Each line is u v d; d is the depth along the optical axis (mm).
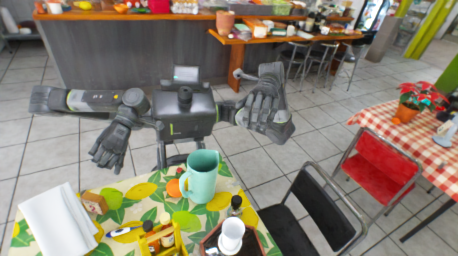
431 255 1615
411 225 1791
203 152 866
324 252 1537
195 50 2719
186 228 812
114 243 741
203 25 2578
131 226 792
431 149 1387
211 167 914
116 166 630
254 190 1870
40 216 668
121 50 2324
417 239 1701
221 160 1095
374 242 1639
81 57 2189
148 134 2231
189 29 2530
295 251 1078
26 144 1934
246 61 3187
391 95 3689
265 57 3306
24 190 1607
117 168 625
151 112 987
